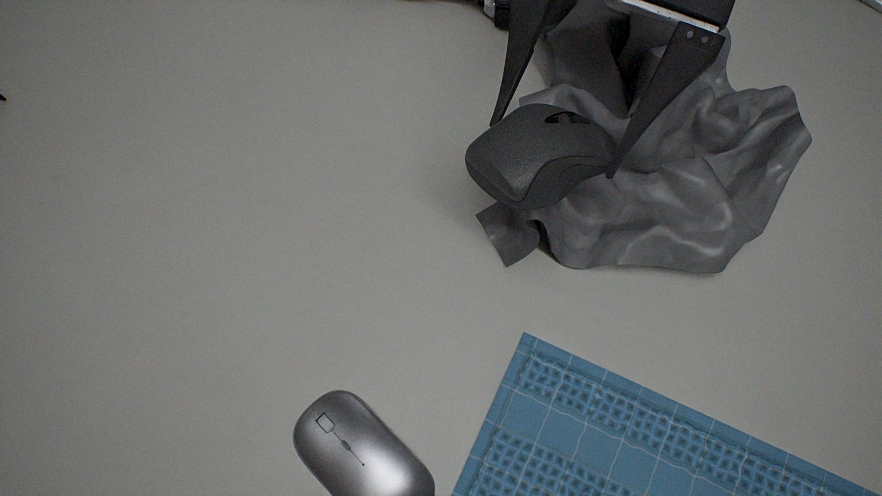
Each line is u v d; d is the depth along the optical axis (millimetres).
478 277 531
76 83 587
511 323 519
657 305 525
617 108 559
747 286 531
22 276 527
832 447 490
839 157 571
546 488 476
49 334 512
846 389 504
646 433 489
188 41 603
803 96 591
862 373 509
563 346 513
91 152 564
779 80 596
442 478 480
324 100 584
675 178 528
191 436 487
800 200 557
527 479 478
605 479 478
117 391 498
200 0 618
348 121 577
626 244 514
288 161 563
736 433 490
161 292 524
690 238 509
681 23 398
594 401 497
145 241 538
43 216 544
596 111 506
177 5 616
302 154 566
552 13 588
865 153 572
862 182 563
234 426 490
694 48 396
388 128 575
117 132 571
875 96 592
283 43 603
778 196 521
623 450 485
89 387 498
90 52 598
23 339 510
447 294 526
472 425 492
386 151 568
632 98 570
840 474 484
